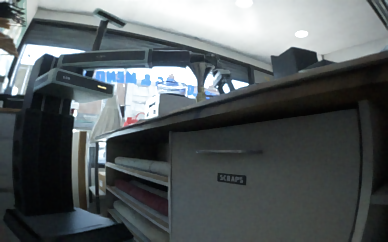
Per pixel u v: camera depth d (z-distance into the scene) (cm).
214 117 48.3
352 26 240.7
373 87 21.9
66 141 106.1
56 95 99.3
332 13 219.9
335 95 27.1
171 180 76.2
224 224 51.1
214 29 295.9
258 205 43.7
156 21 271.7
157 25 283.0
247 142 49.1
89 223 84.7
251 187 46.2
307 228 33.0
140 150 187.4
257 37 314.2
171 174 76.6
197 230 59.9
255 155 46.7
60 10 215.3
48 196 91.4
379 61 19.1
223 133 56.3
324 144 34.0
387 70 18.7
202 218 58.8
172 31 302.2
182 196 68.8
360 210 25.9
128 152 181.4
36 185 87.2
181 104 126.5
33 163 88.1
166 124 62.6
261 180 44.3
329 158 32.8
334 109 36.6
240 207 47.8
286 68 57.1
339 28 254.1
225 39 326.9
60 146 102.6
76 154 187.7
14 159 89.6
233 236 47.7
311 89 27.8
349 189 28.7
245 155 49.1
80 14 232.9
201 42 334.2
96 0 208.0
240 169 49.8
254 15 252.0
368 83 21.0
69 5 208.3
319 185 33.4
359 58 20.8
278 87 32.6
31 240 58.2
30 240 58.4
